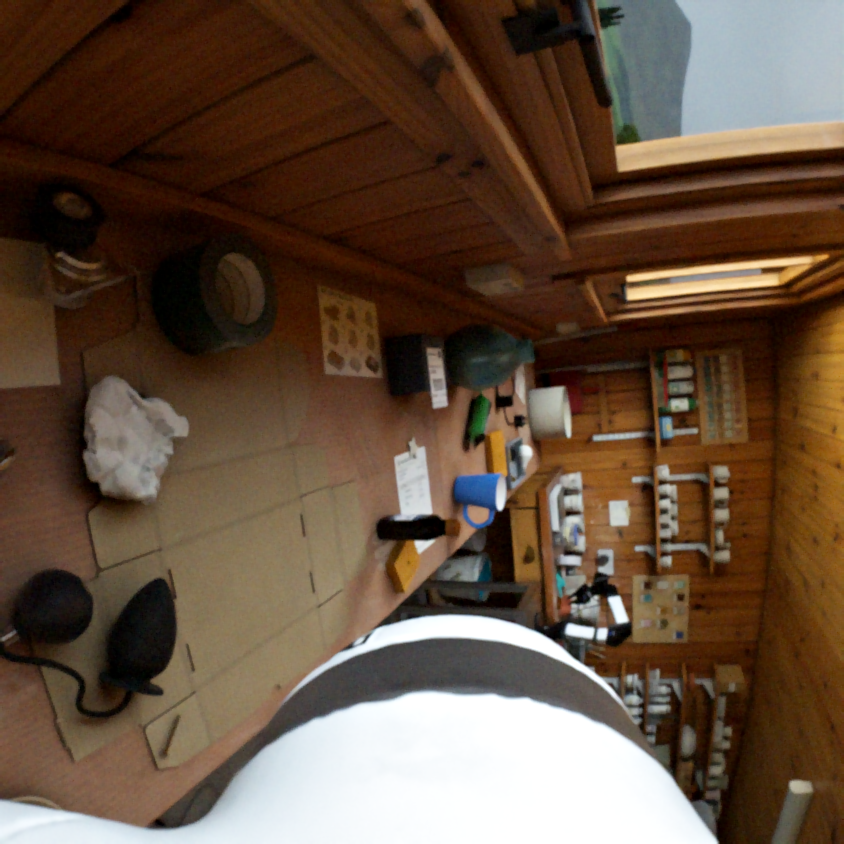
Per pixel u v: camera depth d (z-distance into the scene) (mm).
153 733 434
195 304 463
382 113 355
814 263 1298
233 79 296
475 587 2689
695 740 2712
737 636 2723
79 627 334
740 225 708
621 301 1946
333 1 223
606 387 2881
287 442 682
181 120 337
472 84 312
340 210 587
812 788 1507
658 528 2663
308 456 723
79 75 248
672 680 2895
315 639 699
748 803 2326
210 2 218
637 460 2862
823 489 1817
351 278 871
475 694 64
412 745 51
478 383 1206
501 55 331
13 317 350
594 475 2972
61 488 387
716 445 2671
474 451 1433
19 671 329
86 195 363
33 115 271
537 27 292
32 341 366
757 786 2230
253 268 533
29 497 359
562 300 1493
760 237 823
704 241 854
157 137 351
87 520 408
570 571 2947
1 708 308
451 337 1220
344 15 236
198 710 492
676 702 2912
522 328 2029
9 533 340
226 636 546
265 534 626
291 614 657
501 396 1671
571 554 2984
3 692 313
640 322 2366
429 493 1120
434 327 1219
